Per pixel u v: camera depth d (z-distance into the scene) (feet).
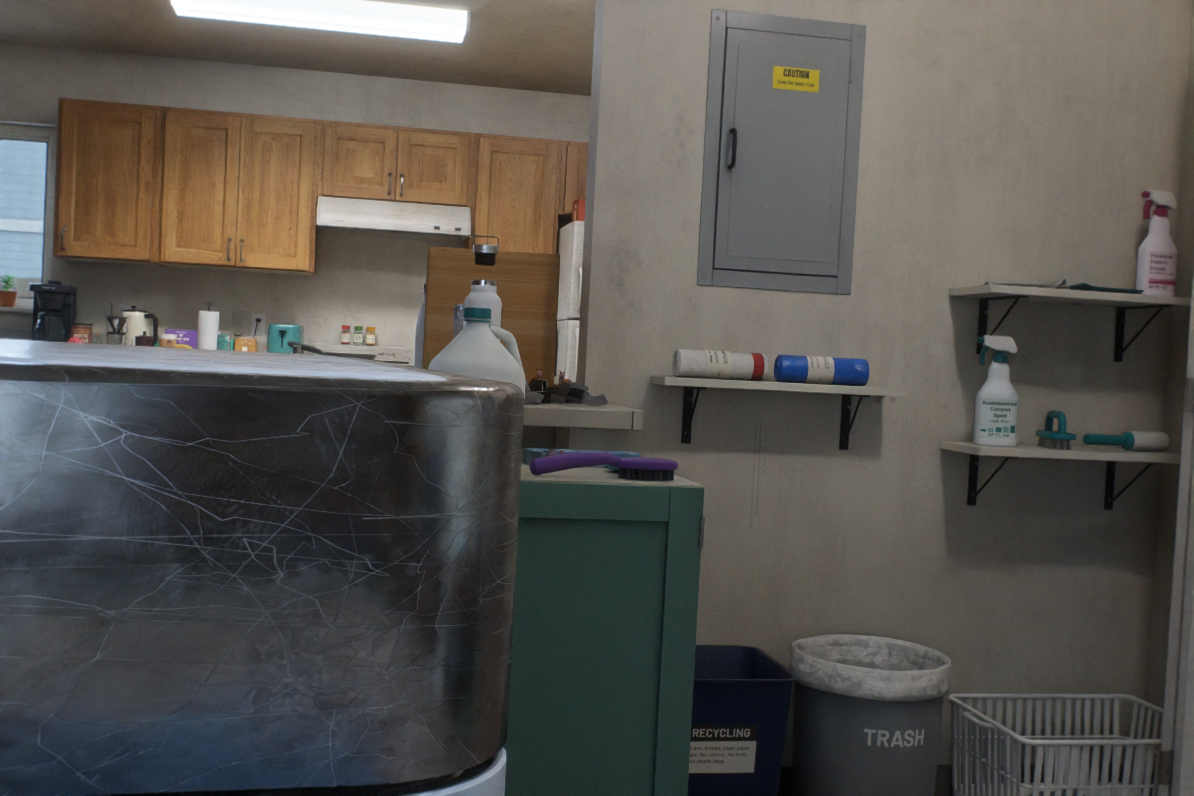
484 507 1.275
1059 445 9.276
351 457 1.198
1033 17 9.696
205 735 1.175
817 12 9.373
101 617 1.147
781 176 9.337
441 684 1.246
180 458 1.158
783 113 9.320
